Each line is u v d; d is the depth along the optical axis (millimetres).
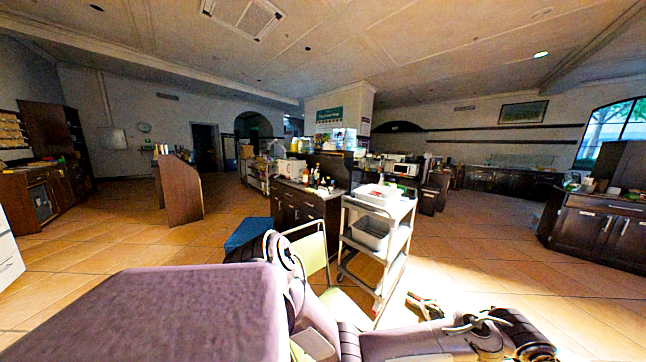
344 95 4694
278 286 137
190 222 2430
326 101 5232
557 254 1989
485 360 278
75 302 115
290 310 189
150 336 96
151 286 129
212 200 3382
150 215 2621
